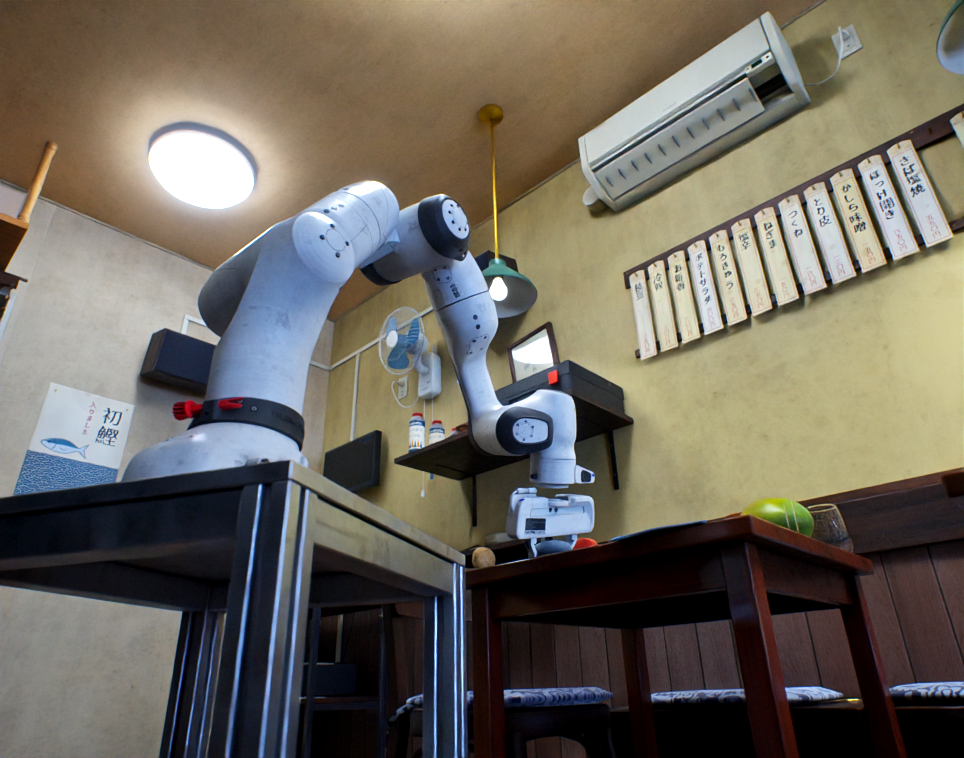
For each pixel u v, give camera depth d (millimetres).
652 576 982
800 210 2012
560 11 2236
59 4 2140
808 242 1959
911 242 1743
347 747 2773
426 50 2360
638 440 2209
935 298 1685
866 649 1172
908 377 1674
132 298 3144
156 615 2763
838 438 1752
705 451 2021
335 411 3720
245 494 455
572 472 1198
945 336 1642
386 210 972
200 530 456
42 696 2380
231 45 2309
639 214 2523
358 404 3564
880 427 1686
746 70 2084
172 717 779
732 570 887
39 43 2267
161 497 483
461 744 697
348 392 3681
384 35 2298
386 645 1478
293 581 443
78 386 2830
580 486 2323
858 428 1724
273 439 675
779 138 2175
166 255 3356
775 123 2204
